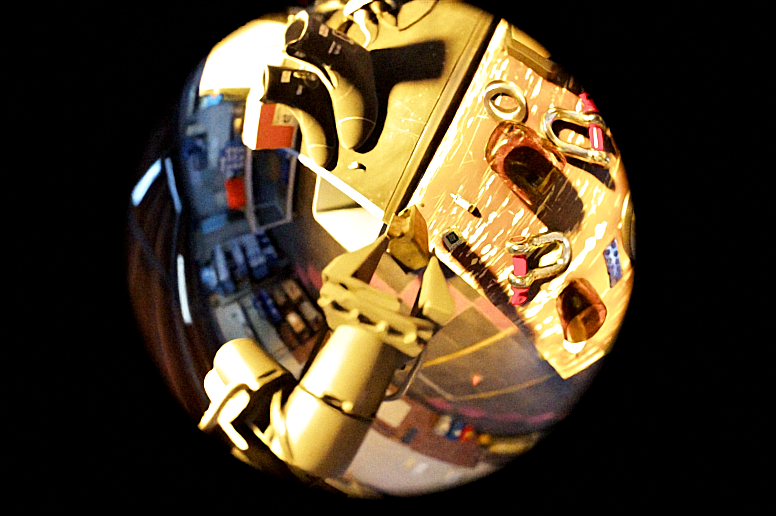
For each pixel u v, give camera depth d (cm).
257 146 35.3
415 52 14.4
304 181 188.2
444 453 116.9
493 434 118.6
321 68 15.8
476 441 132.3
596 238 7.9
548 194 12.7
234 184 133.8
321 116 28.4
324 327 11.8
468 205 20.0
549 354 15.0
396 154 26.4
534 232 15.7
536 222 15.1
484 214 20.2
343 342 9.0
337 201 86.9
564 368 11.2
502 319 89.5
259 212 426.3
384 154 27.9
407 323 8.3
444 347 134.6
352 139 26.8
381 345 9.0
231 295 269.3
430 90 17.6
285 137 41.0
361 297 9.6
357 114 23.1
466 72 12.8
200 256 259.5
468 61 11.1
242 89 32.3
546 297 15.7
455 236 24.1
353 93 20.4
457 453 110.7
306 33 7.2
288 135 41.4
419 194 25.7
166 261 117.5
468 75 13.6
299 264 295.4
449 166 21.0
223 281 218.7
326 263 217.2
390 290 154.2
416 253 13.9
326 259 213.2
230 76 21.6
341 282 10.9
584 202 8.6
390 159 27.6
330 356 8.1
